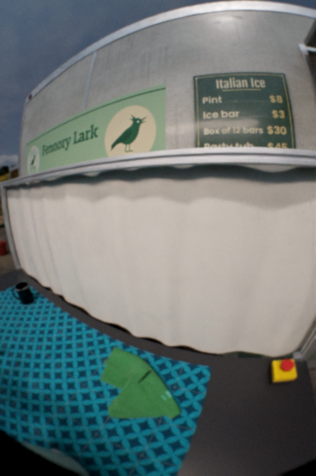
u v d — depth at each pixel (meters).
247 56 0.505
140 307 0.463
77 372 0.272
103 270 0.496
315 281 0.297
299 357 0.289
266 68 0.492
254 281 0.359
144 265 0.432
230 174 0.334
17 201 0.665
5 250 2.040
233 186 0.337
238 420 0.152
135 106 0.689
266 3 0.373
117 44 0.678
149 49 0.628
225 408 0.199
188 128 0.638
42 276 0.669
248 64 0.512
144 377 0.305
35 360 0.244
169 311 0.424
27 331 0.348
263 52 0.477
